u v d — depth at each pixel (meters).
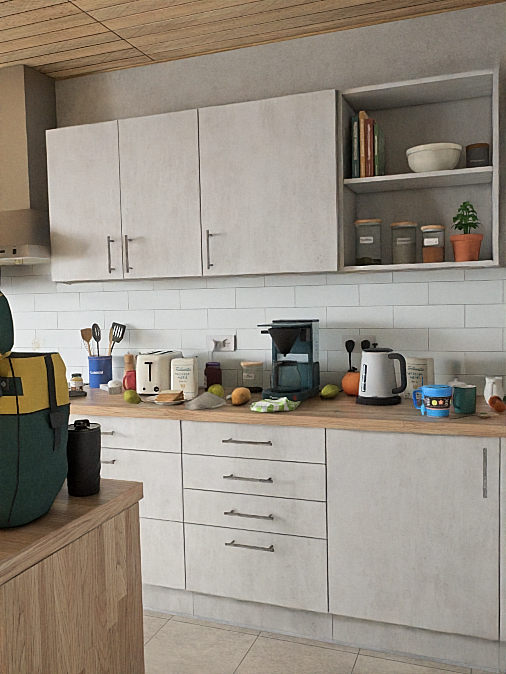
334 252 2.512
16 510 1.178
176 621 2.620
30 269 3.449
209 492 2.506
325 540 2.345
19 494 1.175
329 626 2.431
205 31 2.759
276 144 2.569
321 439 2.325
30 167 3.122
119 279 2.934
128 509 1.422
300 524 2.377
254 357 3.011
